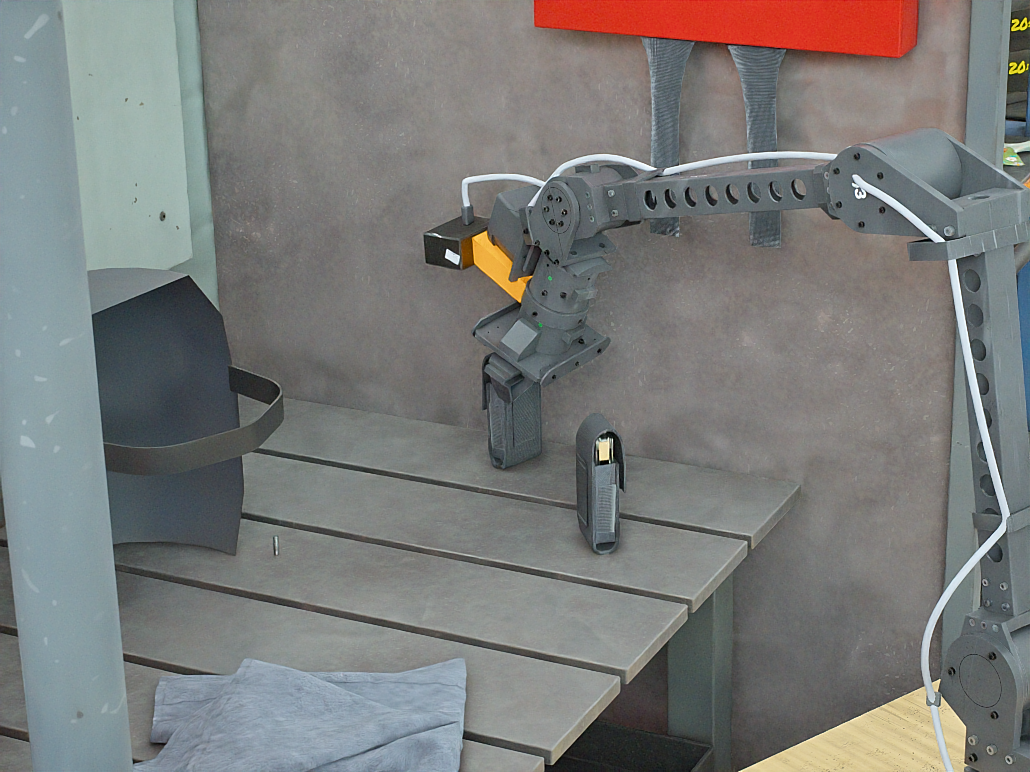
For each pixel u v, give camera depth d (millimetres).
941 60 2133
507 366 2233
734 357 2328
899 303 2230
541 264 2204
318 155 2468
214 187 2541
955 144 1840
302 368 2570
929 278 2208
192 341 2105
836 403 2295
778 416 2328
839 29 2111
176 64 2408
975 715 1863
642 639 1978
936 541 2296
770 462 2349
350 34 2401
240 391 2090
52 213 685
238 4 2450
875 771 2016
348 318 2520
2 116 671
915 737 2068
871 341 2256
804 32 2127
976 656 1846
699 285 2319
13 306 692
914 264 2210
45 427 706
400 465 2338
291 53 2441
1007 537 1826
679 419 2380
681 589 2065
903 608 2337
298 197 2497
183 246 2466
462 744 1807
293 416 2466
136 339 2119
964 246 1756
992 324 1787
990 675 1839
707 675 2294
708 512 2216
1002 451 1810
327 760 1730
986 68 2103
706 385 2353
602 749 2367
